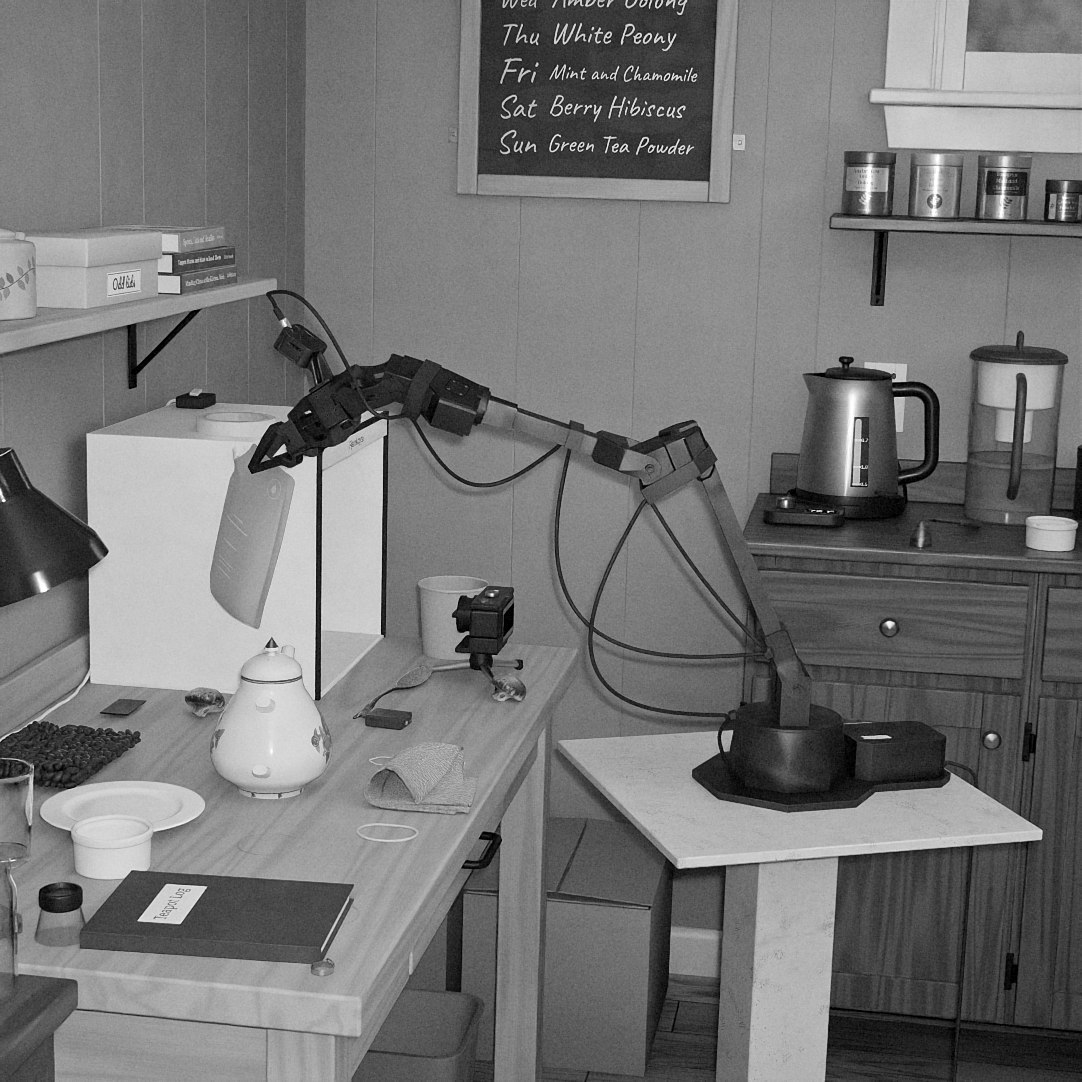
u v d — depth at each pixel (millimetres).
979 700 2974
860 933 3081
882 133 3262
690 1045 3297
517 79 3333
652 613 3478
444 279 3430
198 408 2730
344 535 2802
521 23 3315
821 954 2355
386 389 2235
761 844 2141
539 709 2486
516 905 2786
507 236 3398
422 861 1948
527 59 3324
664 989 3452
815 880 2334
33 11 2314
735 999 2392
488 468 3479
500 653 2751
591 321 3401
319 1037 1680
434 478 3499
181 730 2354
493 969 3189
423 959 3261
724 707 3488
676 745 2488
